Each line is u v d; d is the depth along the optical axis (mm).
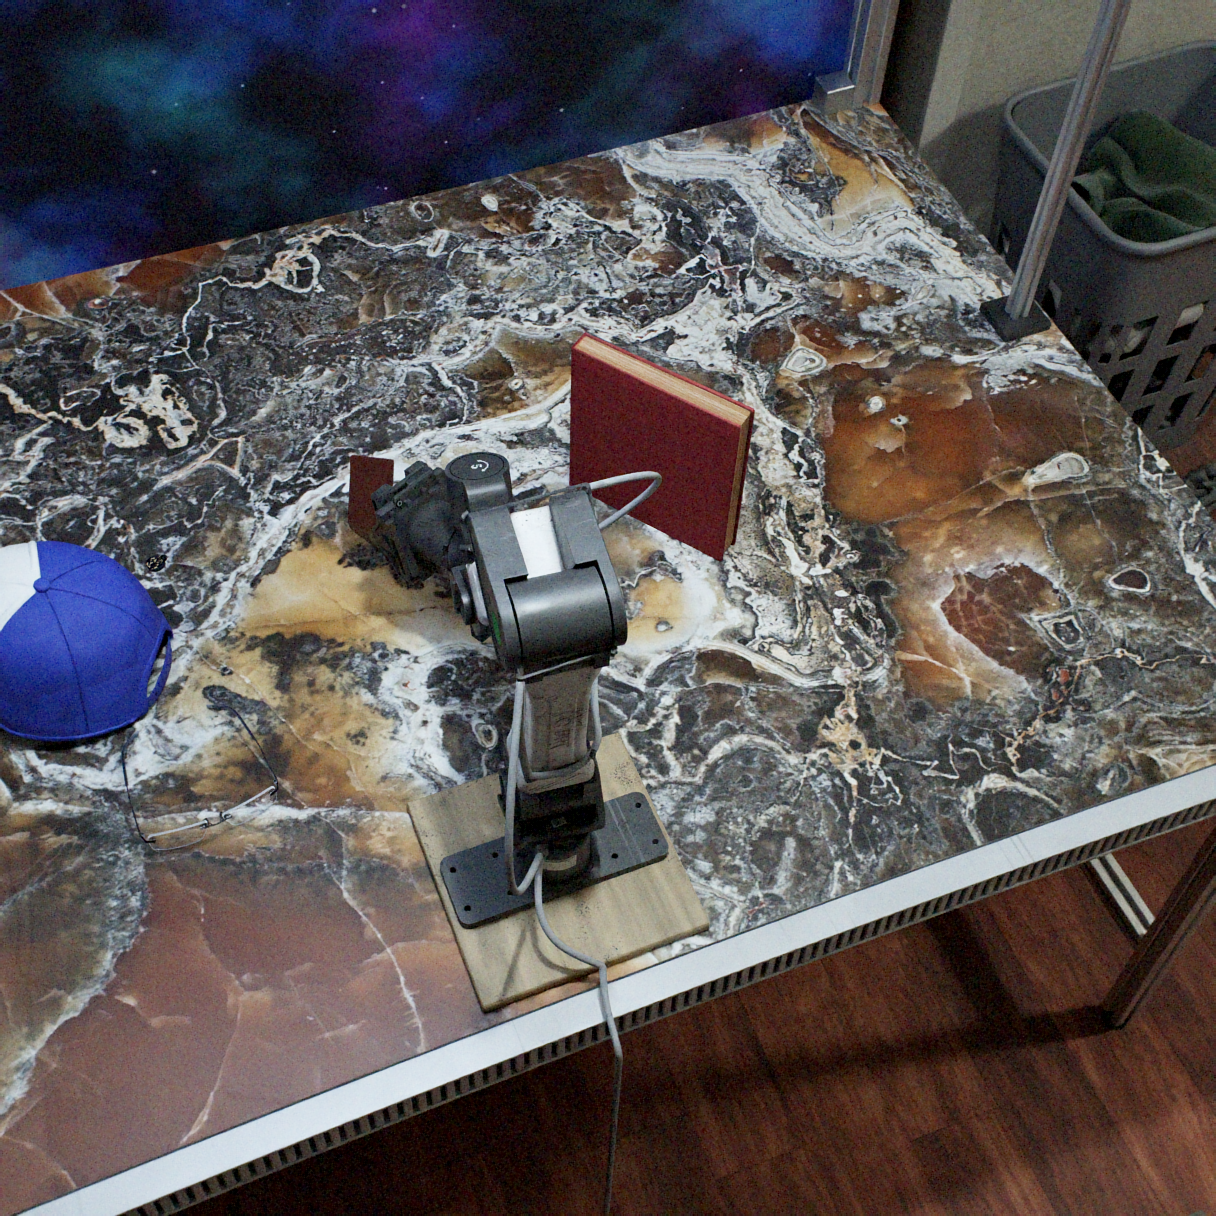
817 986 2295
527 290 1981
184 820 1543
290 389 1874
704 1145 2163
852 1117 2190
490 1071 1427
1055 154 1783
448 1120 2173
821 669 1662
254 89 1878
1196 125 2740
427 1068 1412
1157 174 2632
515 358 1913
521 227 2048
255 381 1880
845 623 1697
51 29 1739
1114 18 1643
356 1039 1422
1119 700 1650
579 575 1199
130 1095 1391
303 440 1829
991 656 1677
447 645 1668
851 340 1944
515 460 1819
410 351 1915
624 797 1543
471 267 2003
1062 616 1710
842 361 1923
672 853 1521
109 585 1556
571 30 1980
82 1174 1354
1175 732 1629
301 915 1489
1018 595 1725
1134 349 2699
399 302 1963
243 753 1588
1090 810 1578
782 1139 2170
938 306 1980
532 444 1834
